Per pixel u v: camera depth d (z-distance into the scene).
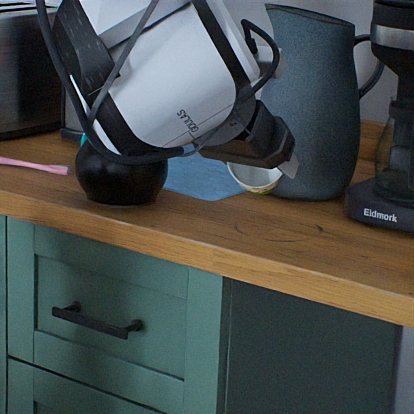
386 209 1.407
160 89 0.860
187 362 1.430
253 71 0.873
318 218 1.464
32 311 1.574
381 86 1.775
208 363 1.410
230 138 1.223
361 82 1.794
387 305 1.218
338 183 1.527
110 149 0.884
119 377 1.503
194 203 1.505
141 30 0.836
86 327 1.531
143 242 1.399
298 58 1.485
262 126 1.251
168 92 0.862
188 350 1.425
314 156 1.497
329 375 1.652
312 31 1.472
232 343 1.416
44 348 1.575
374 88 1.783
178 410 1.454
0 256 1.590
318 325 1.595
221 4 0.863
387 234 1.410
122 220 1.419
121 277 1.467
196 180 1.605
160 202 1.503
